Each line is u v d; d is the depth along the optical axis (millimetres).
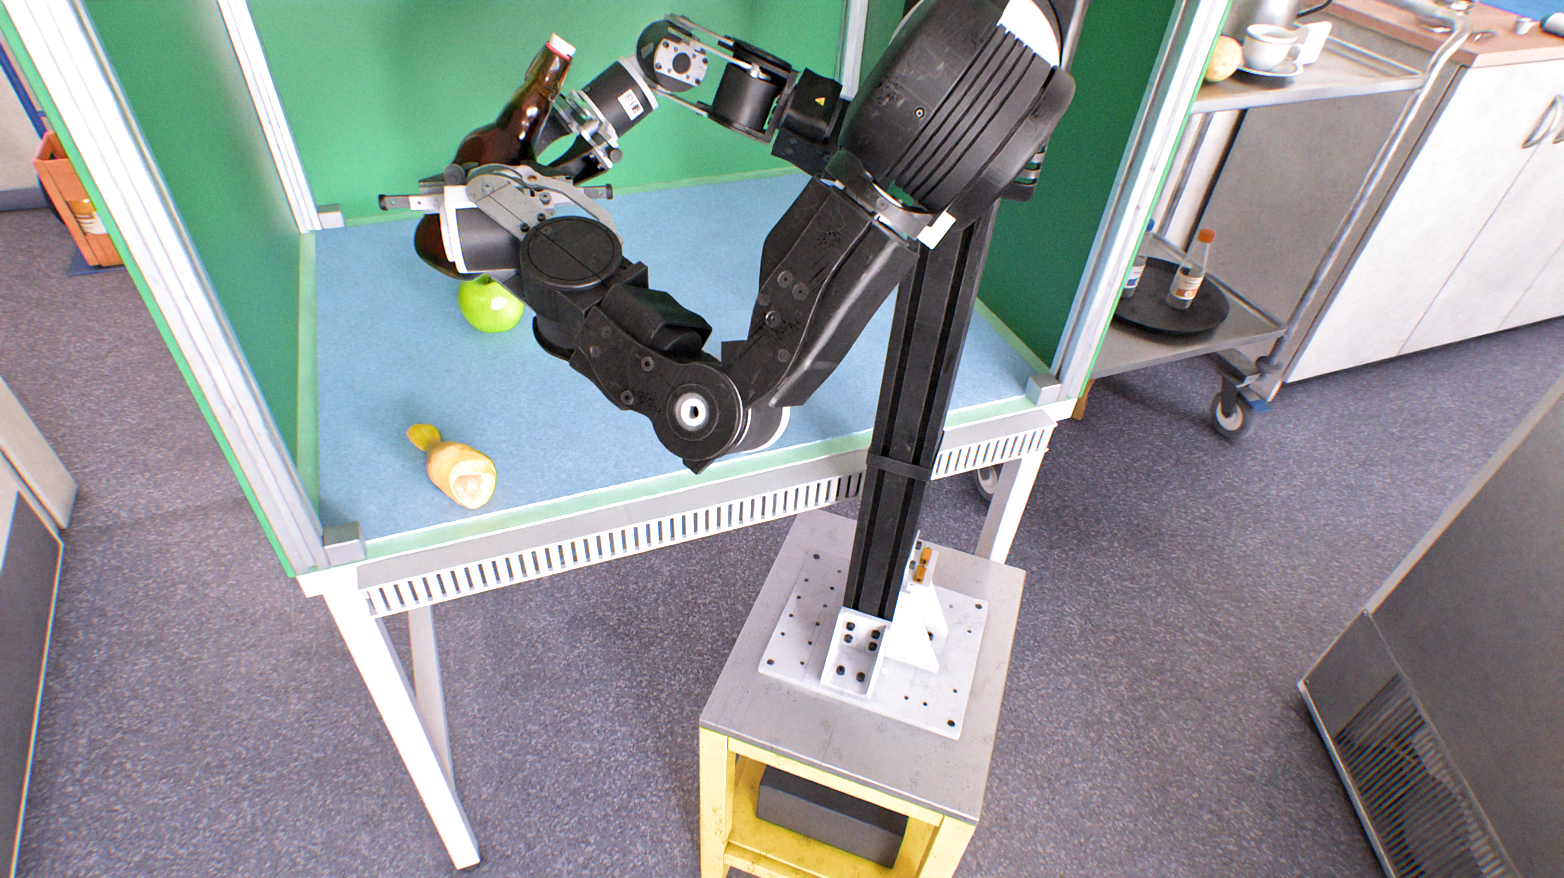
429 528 827
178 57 782
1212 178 2254
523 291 618
